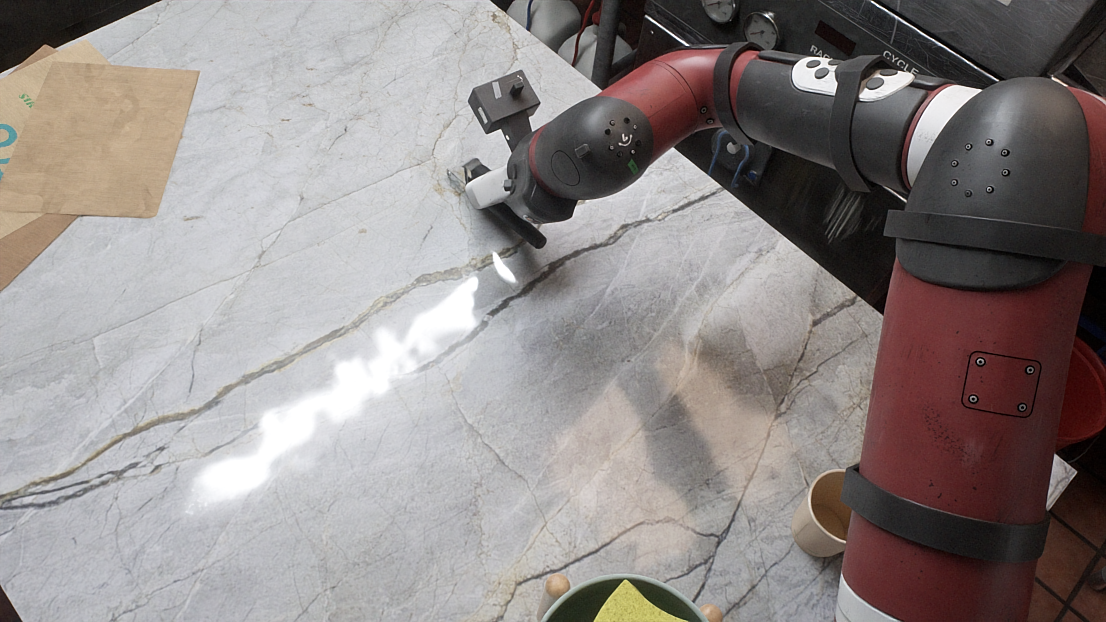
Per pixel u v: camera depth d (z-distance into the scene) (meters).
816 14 1.318
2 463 0.908
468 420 0.974
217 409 0.958
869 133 0.671
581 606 0.768
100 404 0.951
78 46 1.231
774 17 1.372
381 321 1.033
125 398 0.957
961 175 0.465
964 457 0.460
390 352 1.012
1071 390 1.732
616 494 0.942
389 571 0.880
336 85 1.232
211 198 1.110
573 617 0.766
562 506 0.930
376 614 0.857
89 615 0.836
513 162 0.915
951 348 0.463
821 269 1.125
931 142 0.634
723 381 1.026
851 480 0.519
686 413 1.000
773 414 1.008
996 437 0.454
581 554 0.904
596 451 0.966
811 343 1.064
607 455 0.965
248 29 1.278
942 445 0.465
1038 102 0.452
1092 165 0.445
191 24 1.274
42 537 0.871
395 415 0.971
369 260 1.078
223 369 0.984
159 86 1.203
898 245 0.501
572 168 0.794
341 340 1.016
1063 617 1.650
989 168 0.454
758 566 0.912
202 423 0.948
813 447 0.989
